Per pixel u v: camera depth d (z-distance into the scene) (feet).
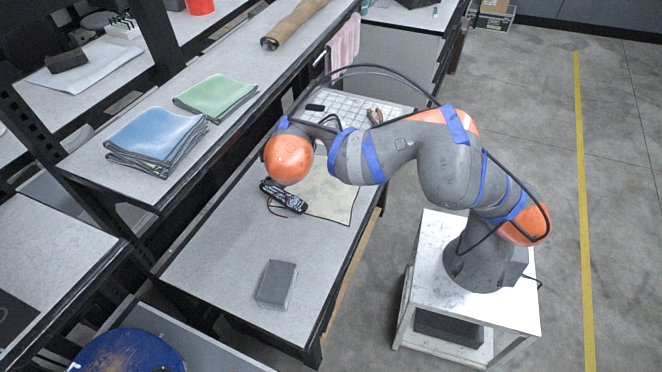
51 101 3.029
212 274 3.683
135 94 10.546
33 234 2.023
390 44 6.858
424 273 4.243
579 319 5.750
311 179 4.551
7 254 1.937
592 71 10.716
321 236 3.964
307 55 3.362
